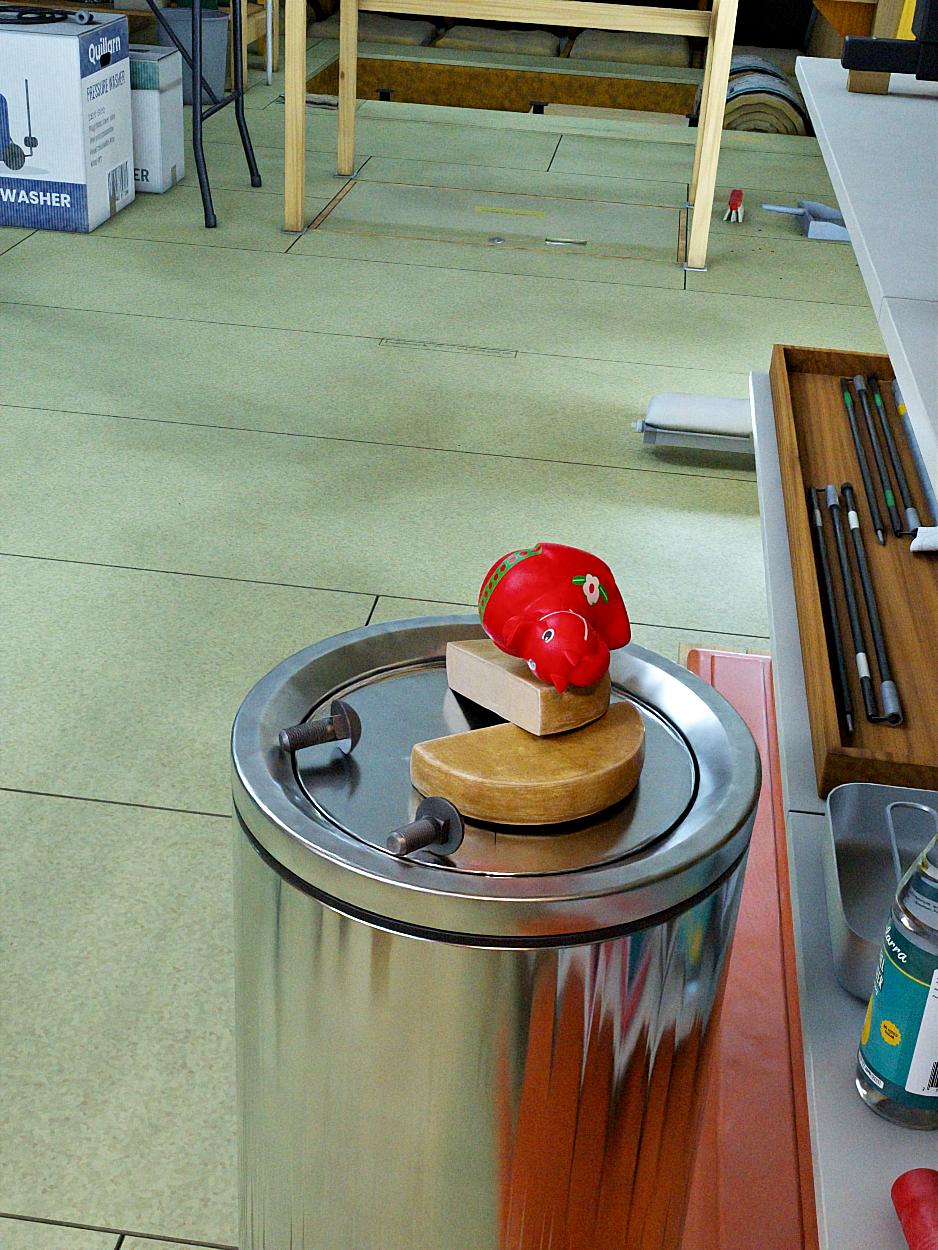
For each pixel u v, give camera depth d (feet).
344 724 2.968
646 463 9.558
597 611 2.924
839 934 3.209
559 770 2.817
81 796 6.188
